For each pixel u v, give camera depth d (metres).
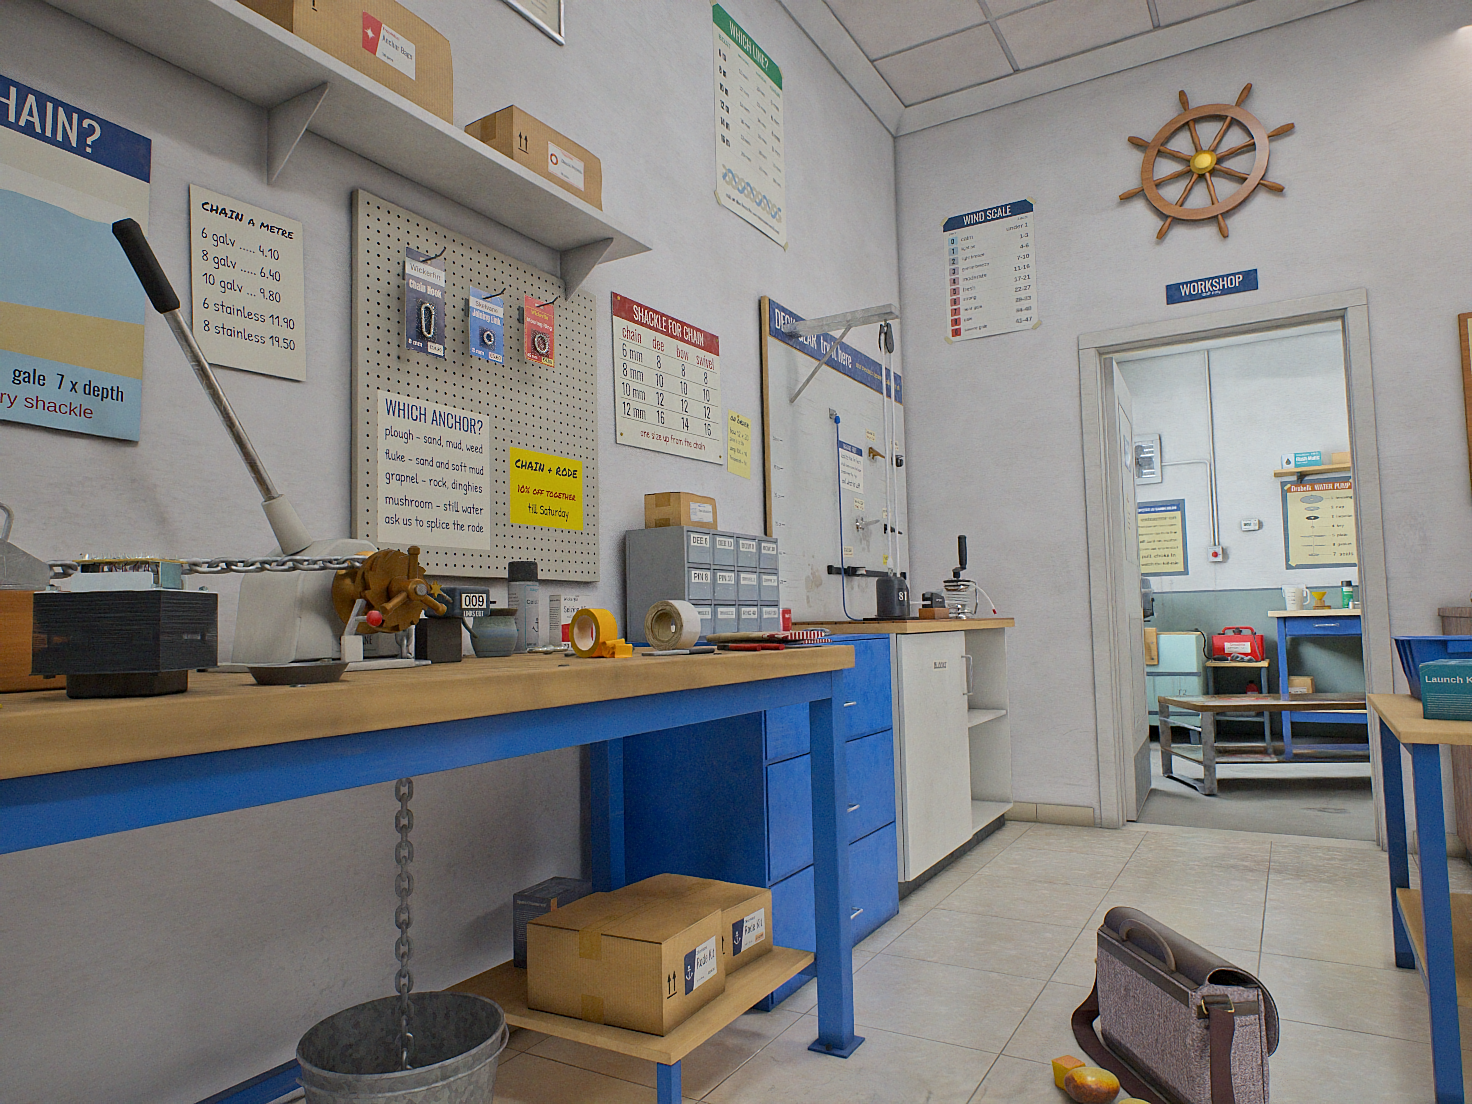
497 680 1.159
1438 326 3.531
